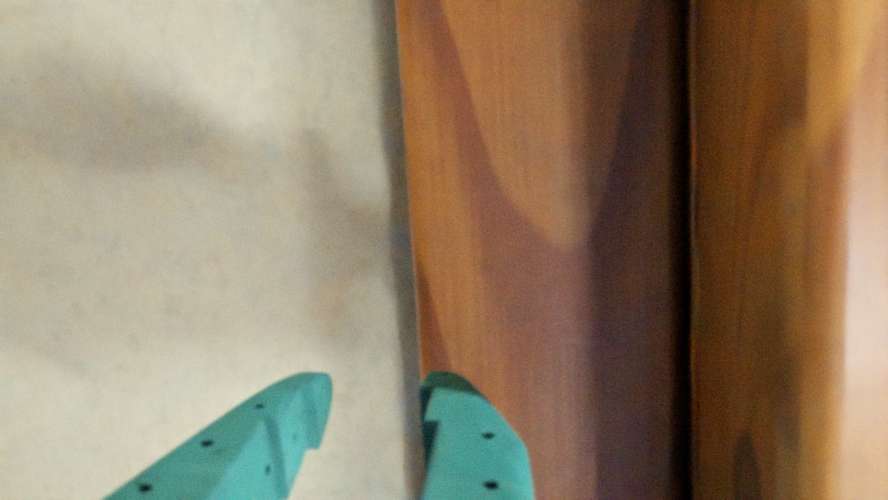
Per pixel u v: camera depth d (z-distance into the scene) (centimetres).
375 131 16.7
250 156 17.1
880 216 7.6
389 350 17.5
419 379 17.6
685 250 13.8
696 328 13.5
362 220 17.1
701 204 12.2
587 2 13.0
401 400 17.7
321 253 17.3
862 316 7.8
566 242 13.7
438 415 10.0
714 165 11.2
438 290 14.2
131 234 17.8
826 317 7.9
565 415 14.3
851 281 7.7
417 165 13.9
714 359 11.7
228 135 17.1
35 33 17.3
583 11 13.0
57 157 17.7
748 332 9.6
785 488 8.5
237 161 17.2
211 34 16.8
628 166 13.4
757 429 9.3
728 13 10.0
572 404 14.3
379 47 16.3
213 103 17.0
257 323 17.8
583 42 13.1
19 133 17.8
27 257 18.3
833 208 7.7
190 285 17.9
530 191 13.7
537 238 13.8
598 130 13.3
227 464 9.1
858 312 7.8
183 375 18.3
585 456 14.4
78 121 17.5
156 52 17.0
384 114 16.6
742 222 9.7
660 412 14.1
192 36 16.8
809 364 8.0
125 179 17.6
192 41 16.8
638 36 13.0
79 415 18.9
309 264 17.4
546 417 14.4
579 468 14.5
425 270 14.2
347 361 17.7
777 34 8.0
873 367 7.8
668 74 13.0
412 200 14.1
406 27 13.5
